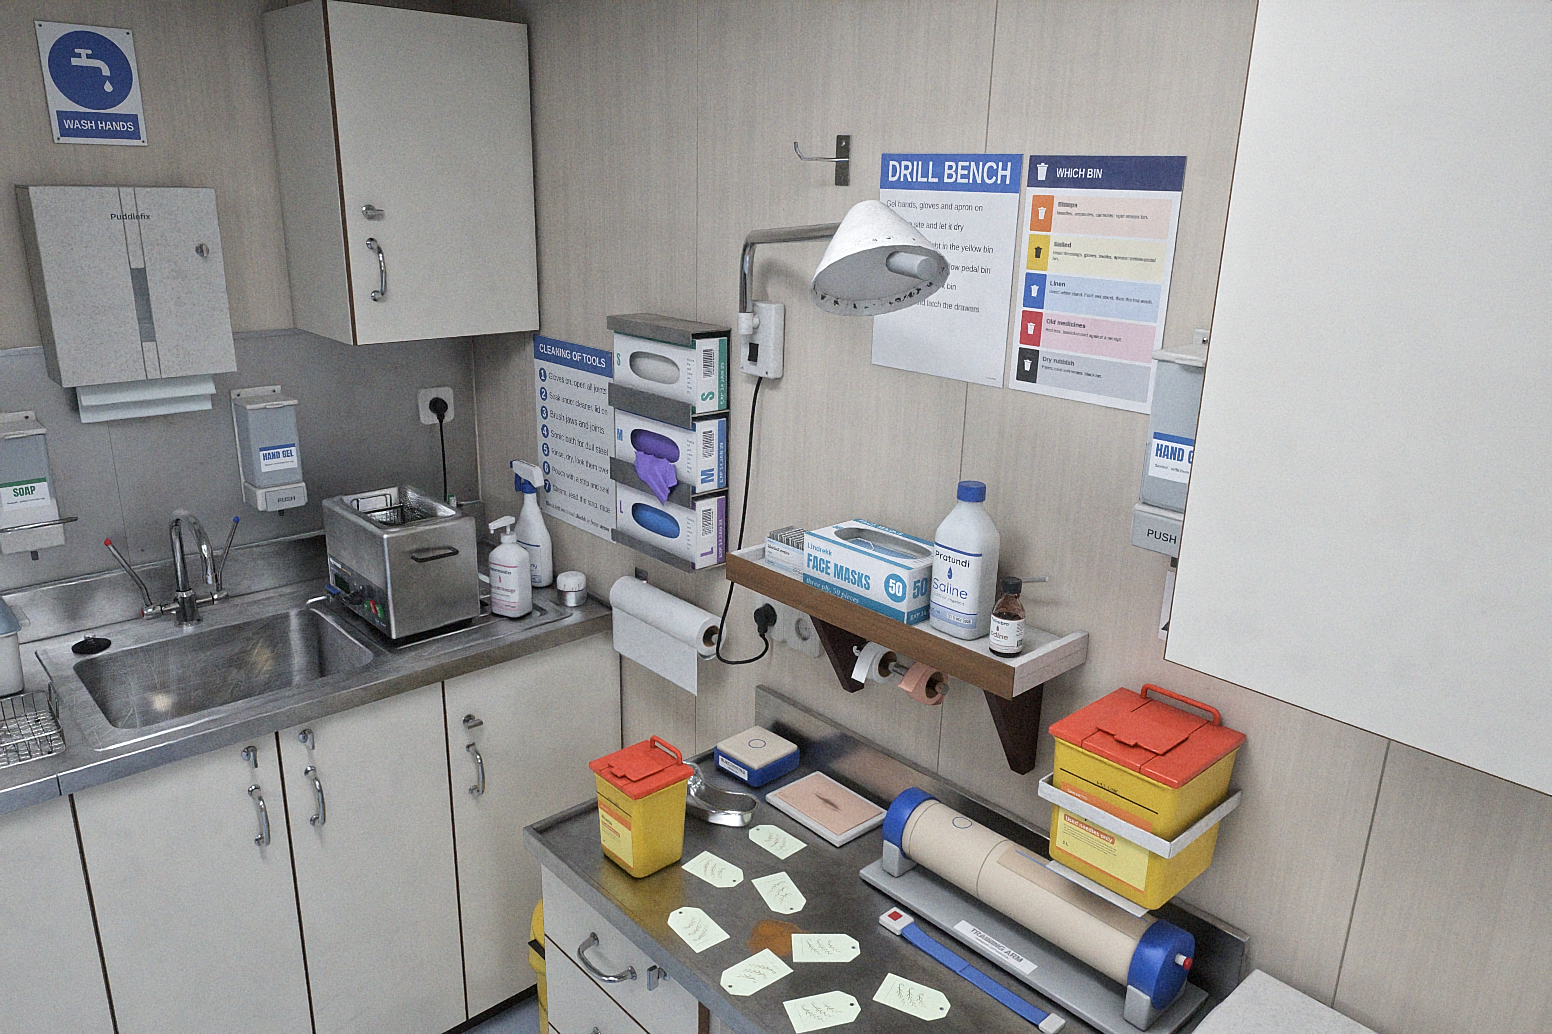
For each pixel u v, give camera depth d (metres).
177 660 2.099
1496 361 0.721
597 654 2.264
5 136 1.870
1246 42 1.152
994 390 1.475
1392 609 0.798
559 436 2.331
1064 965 1.397
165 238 1.957
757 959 1.414
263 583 2.326
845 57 1.560
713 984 1.353
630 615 2.086
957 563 1.425
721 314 1.866
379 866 2.029
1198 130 1.207
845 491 1.723
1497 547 0.741
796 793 1.769
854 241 1.093
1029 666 1.349
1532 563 0.727
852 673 1.743
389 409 2.447
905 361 1.579
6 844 1.594
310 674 2.265
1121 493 1.361
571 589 2.272
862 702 1.784
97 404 1.983
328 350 2.324
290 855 1.903
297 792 1.884
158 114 2.015
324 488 2.389
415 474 2.526
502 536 2.195
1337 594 0.825
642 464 1.966
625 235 2.028
